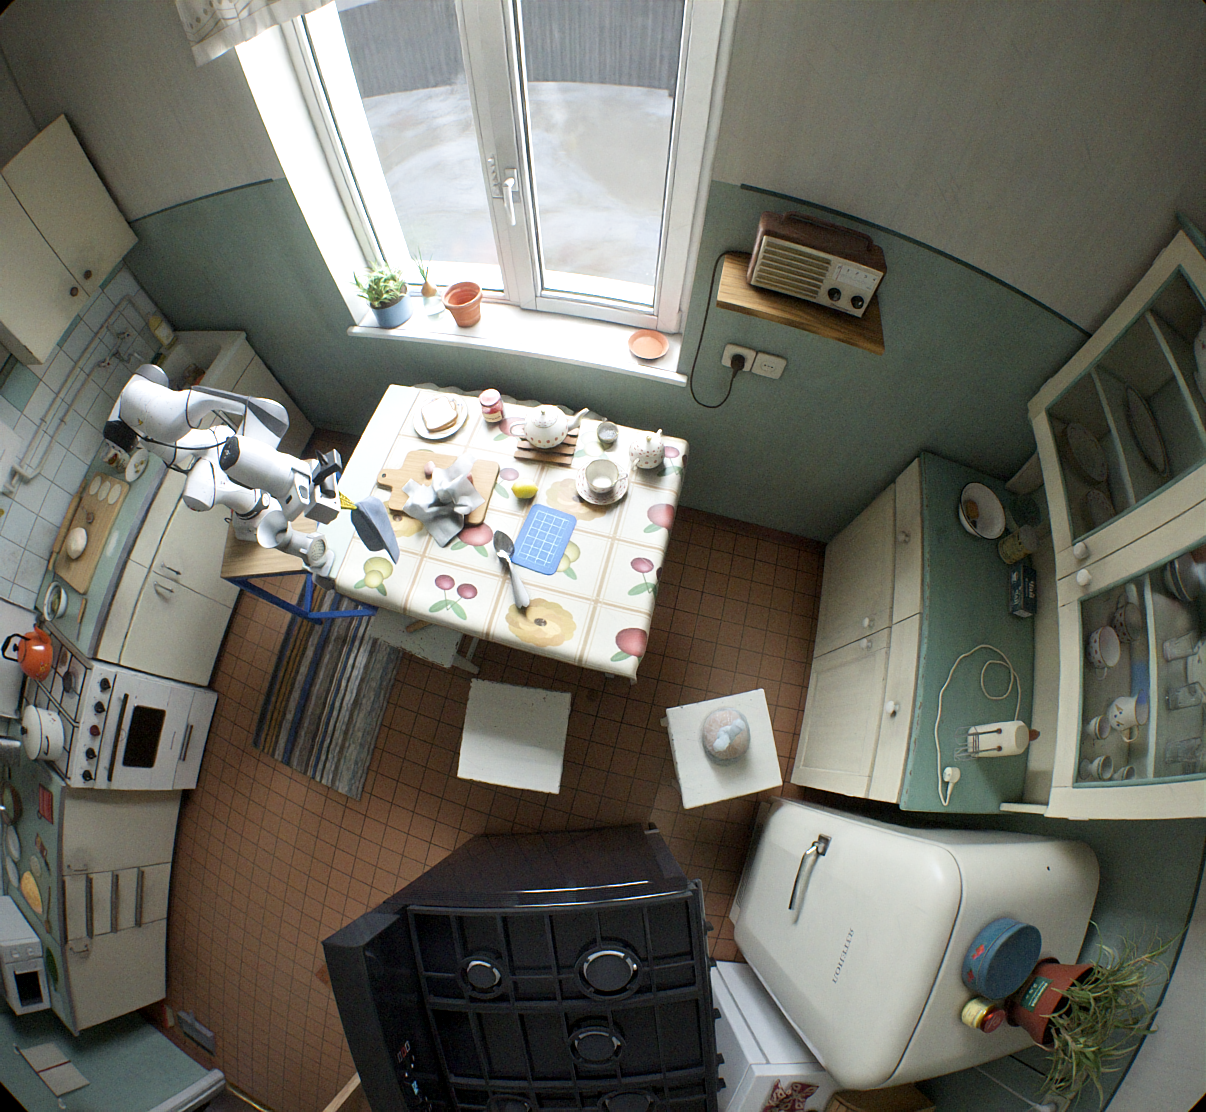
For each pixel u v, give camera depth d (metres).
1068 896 0.518
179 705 1.509
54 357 0.981
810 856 1.009
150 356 1.501
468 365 1.572
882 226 0.759
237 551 1.345
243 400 0.800
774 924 1.064
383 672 1.901
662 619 2.008
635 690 1.904
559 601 1.258
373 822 1.678
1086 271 0.593
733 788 1.369
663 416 1.590
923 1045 0.441
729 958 1.493
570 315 1.460
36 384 0.930
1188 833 0.365
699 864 1.651
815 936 0.845
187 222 1.004
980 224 0.650
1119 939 0.399
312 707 1.831
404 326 1.454
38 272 0.649
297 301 1.375
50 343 0.815
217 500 1.088
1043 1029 0.310
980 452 1.238
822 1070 0.700
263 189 0.916
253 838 1.597
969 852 0.637
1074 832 0.702
